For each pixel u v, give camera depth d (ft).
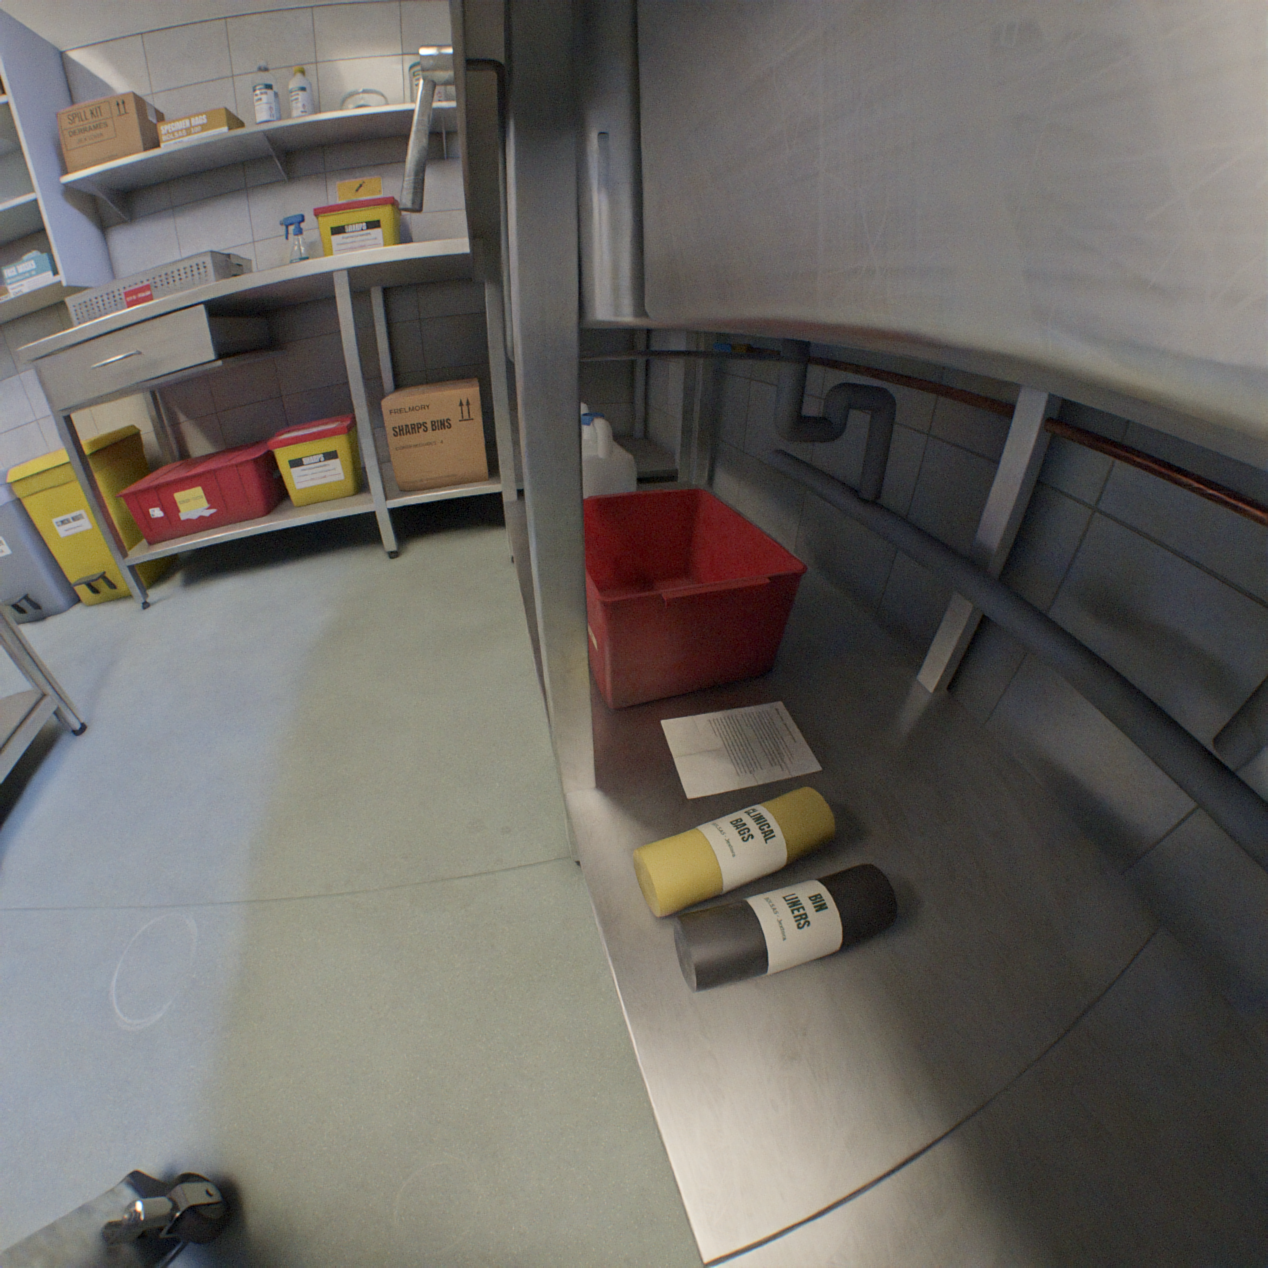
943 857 1.420
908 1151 0.718
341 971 1.601
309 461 4.159
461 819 2.306
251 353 4.352
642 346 5.605
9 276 2.213
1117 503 1.240
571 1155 1.129
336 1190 0.920
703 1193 0.705
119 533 3.854
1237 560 0.852
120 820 1.978
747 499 4.108
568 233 0.737
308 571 4.567
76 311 2.462
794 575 1.908
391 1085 1.262
